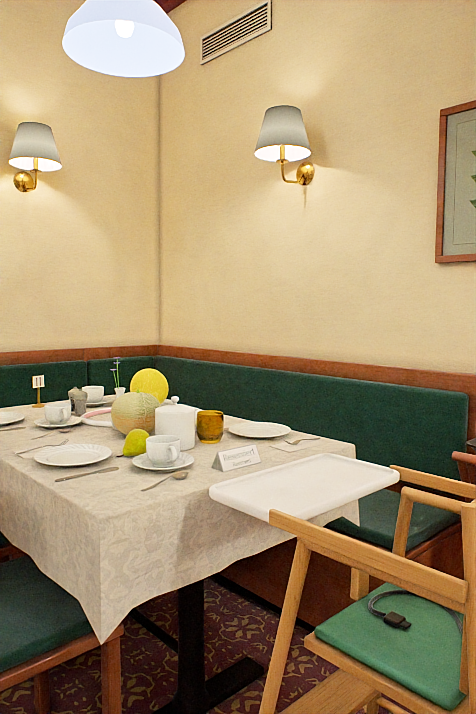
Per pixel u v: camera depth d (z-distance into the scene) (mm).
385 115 2013
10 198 2541
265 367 2485
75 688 1579
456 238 1832
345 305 2199
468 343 1833
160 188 3100
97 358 2859
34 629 1089
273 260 2480
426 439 1858
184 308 2996
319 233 2275
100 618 990
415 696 803
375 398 2001
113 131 2882
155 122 3057
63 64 2666
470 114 1770
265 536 1284
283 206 2415
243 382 2527
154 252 3117
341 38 2135
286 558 1877
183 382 2873
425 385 1903
